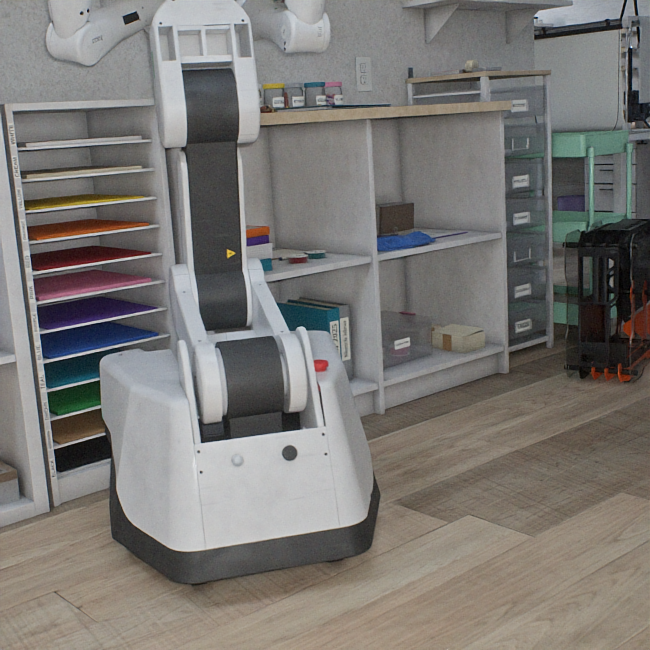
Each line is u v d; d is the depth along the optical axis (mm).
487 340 3352
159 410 1872
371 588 1865
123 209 2631
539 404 2953
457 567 1930
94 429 2476
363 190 2827
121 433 2008
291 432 1862
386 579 1898
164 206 2473
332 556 1855
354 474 1902
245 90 2001
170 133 1991
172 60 2037
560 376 3246
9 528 2255
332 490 1866
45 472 2372
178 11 1984
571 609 1743
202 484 1812
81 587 1940
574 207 6541
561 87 4052
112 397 2111
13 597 1916
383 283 3529
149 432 1899
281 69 3133
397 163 3505
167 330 2571
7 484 2309
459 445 2632
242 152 3057
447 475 2420
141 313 2499
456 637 1672
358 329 2951
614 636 1647
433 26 3505
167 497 1830
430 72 3577
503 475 2398
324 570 1949
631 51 6321
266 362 1850
